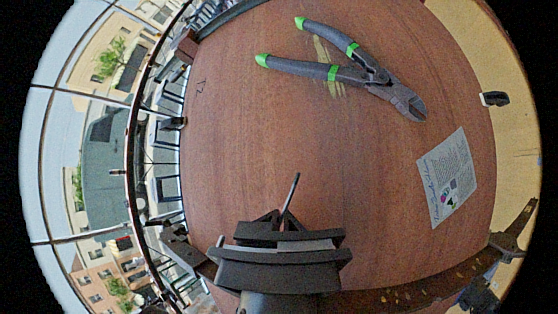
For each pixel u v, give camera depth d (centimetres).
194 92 23.0
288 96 15.1
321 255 6.3
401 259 9.4
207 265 18.0
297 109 14.6
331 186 13.2
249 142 17.0
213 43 22.4
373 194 11.5
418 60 8.2
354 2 10.3
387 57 10.1
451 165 7.3
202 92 21.8
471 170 5.5
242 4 16.9
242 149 17.4
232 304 19.6
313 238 7.5
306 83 14.2
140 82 80.9
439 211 7.8
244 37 18.5
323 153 13.6
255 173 16.6
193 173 21.9
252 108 17.0
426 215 8.7
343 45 10.8
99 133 146.0
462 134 6.2
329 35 11.3
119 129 215.2
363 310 7.4
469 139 5.6
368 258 11.1
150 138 110.2
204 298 42.7
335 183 13.1
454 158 7.1
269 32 16.4
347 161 12.6
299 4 14.2
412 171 9.8
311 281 5.2
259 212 16.4
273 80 15.9
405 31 8.0
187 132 23.1
